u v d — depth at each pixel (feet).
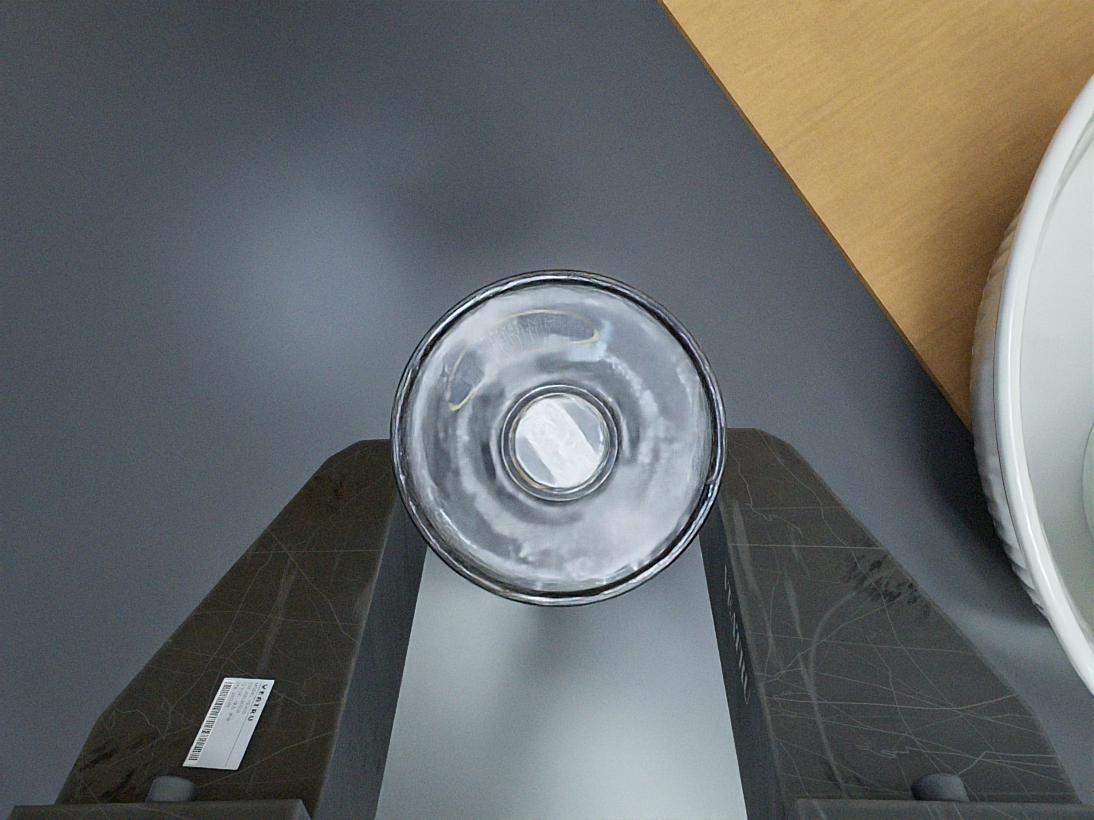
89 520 0.914
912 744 0.319
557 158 0.932
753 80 0.919
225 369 0.923
